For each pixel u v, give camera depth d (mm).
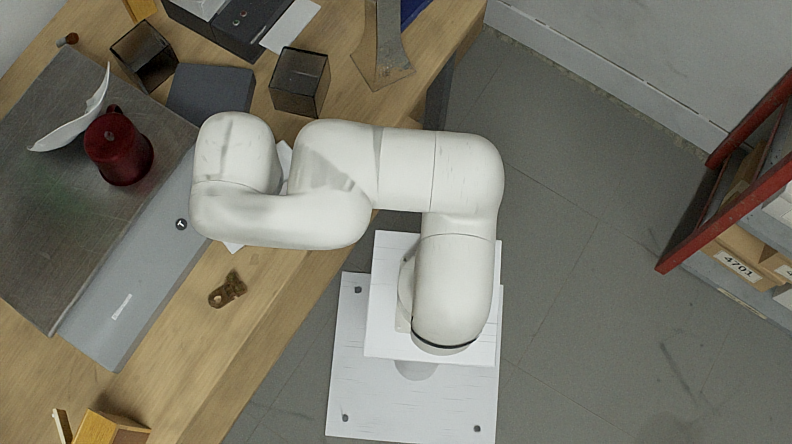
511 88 2190
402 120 1187
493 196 676
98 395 1017
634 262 2017
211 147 652
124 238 1009
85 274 970
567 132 2146
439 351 861
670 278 2003
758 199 1424
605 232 2045
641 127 2158
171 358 1039
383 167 654
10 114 1051
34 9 1199
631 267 2012
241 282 1079
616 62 2051
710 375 1913
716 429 1863
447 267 713
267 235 649
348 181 649
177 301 1067
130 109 1055
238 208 638
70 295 959
